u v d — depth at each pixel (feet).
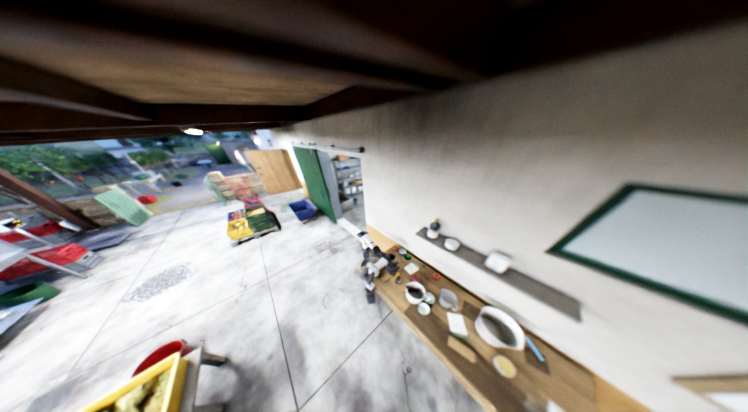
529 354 2.962
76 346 4.878
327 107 5.120
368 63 1.429
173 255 8.572
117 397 3.062
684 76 1.243
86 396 3.920
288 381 4.078
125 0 0.650
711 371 1.778
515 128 2.112
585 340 2.607
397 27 0.849
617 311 2.151
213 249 8.955
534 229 2.458
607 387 2.665
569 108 1.717
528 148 2.103
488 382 2.642
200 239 9.865
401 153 3.845
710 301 1.649
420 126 3.146
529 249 2.638
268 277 7.106
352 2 0.671
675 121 1.341
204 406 3.343
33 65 1.847
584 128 1.701
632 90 1.420
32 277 6.833
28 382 4.172
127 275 7.387
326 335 4.993
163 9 0.710
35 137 6.075
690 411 2.046
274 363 4.407
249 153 14.163
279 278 7.030
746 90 1.119
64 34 0.626
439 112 2.755
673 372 2.006
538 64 1.659
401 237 5.603
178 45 0.775
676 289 1.778
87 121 3.586
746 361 1.587
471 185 2.898
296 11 0.602
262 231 9.949
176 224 11.654
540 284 2.679
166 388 3.161
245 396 3.859
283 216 12.421
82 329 5.314
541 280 2.711
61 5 0.583
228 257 8.331
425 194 3.845
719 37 1.111
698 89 1.227
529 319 3.214
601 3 1.264
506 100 2.059
